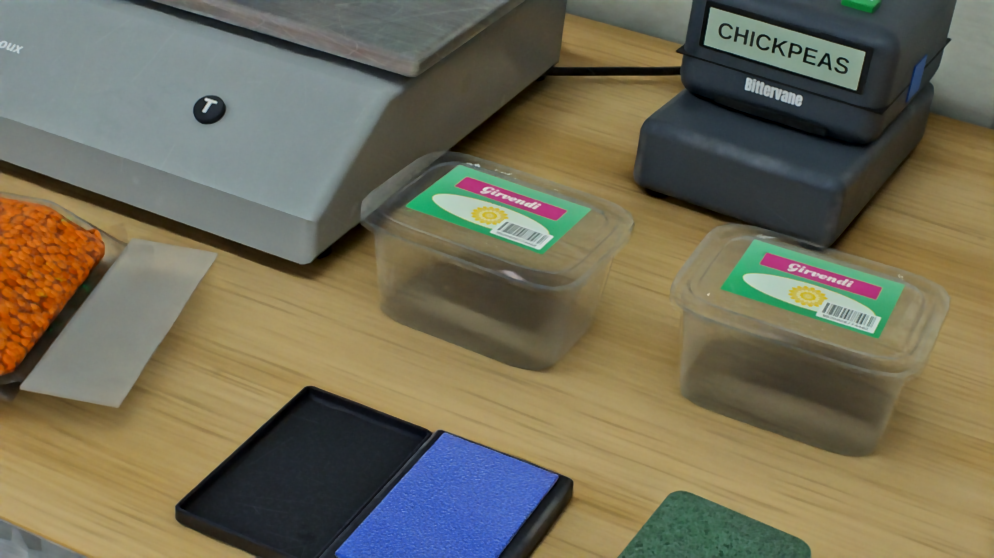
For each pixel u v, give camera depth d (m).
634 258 0.924
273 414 0.765
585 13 1.237
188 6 0.927
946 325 0.894
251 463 0.728
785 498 0.748
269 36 0.929
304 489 0.717
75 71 0.919
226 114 0.888
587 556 0.700
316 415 0.764
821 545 0.722
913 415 0.816
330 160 0.862
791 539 0.673
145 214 0.912
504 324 0.851
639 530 0.669
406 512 0.691
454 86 0.958
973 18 1.108
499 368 0.816
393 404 0.781
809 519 0.737
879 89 0.934
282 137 0.874
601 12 1.230
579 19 1.224
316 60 0.907
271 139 0.875
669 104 0.989
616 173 1.012
